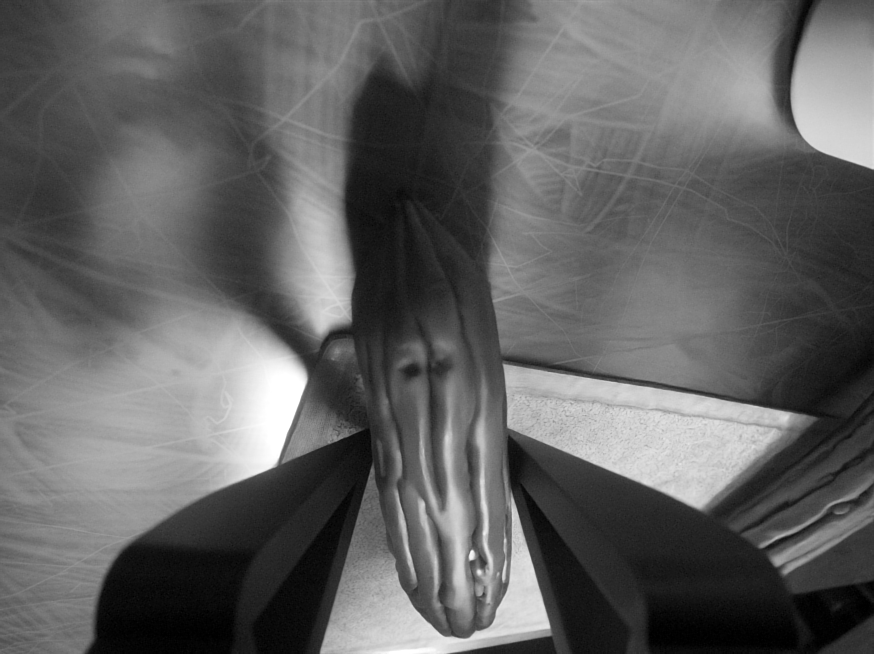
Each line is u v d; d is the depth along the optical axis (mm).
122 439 123
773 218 146
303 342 122
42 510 129
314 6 83
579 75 104
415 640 242
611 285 143
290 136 94
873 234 165
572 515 87
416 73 94
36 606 150
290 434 138
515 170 112
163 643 64
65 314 101
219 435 132
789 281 167
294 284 112
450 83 97
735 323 172
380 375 96
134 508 138
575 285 139
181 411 124
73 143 84
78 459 123
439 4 89
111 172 89
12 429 113
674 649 63
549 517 101
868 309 192
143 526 143
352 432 143
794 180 140
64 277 97
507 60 98
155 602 65
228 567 67
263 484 95
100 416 118
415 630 235
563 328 147
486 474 112
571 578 103
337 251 111
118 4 76
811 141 126
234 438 134
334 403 134
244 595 66
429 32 91
